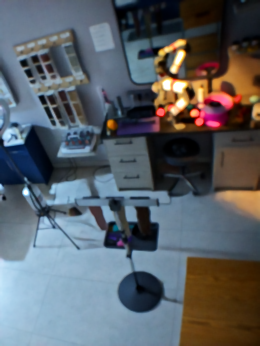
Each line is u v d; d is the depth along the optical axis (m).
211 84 2.090
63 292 2.652
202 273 1.304
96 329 2.309
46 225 3.243
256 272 1.190
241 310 1.128
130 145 2.512
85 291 2.566
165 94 2.109
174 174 2.788
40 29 2.287
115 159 2.720
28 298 2.765
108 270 2.597
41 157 3.480
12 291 2.891
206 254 2.278
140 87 2.442
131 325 2.207
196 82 2.203
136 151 2.544
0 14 2.270
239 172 2.291
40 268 2.924
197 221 2.494
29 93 2.918
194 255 2.321
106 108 2.601
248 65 1.944
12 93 2.966
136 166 2.698
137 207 1.500
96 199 1.543
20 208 3.588
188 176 2.723
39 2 2.091
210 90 2.131
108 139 2.519
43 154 3.523
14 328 2.624
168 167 3.013
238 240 2.217
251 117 1.956
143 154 2.543
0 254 3.262
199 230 2.434
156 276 2.365
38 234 3.211
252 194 2.396
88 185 3.349
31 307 2.691
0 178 3.824
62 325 2.455
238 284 1.196
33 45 2.416
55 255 2.946
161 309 2.179
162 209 2.736
